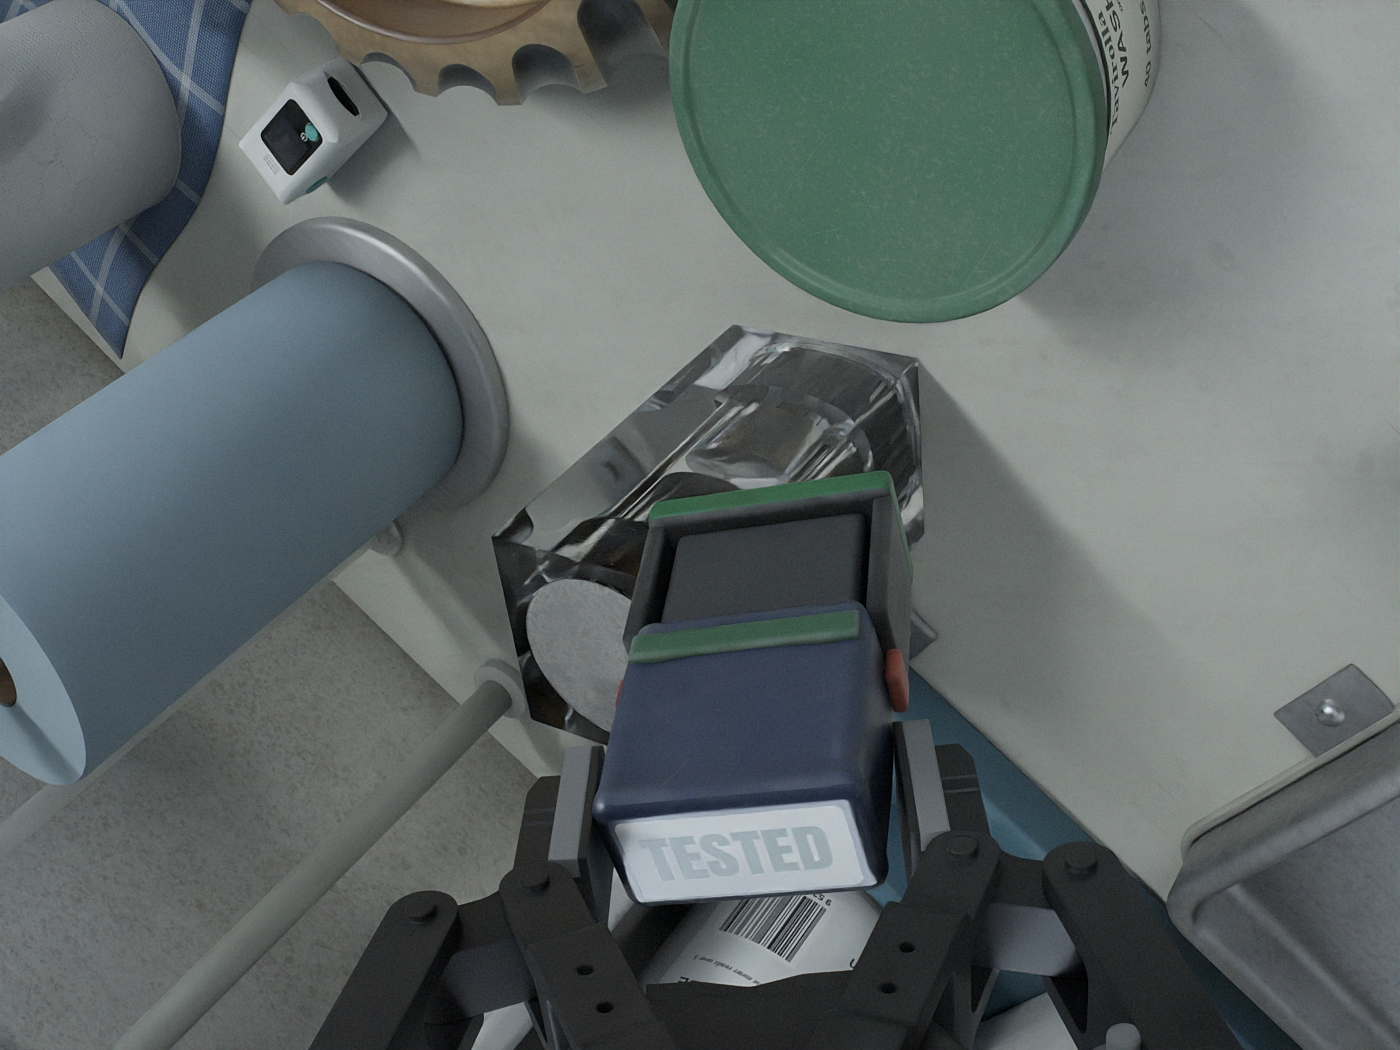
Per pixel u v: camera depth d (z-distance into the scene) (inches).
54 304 34.78
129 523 22.43
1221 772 23.37
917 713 25.05
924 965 8.82
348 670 33.49
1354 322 18.62
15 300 34.36
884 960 8.90
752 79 17.55
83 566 21.76
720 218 23.03
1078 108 15.58
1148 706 23.49
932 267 17.60
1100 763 24.60
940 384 22.50
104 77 26.88
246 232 28.95
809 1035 8.74
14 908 27.65
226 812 30.59
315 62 25.70
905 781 10.85
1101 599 22.93
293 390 24.93
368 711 33.20
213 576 23.33
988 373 21.96
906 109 16.72
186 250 30.22
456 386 27.36
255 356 25.02
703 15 17.43
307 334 25.67
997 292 17.24
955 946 9.05
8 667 22.09
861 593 12.31
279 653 32.95
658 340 24.92
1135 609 22.69
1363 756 21.10
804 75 17.16
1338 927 23.44
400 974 9.52
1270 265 18.86
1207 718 23.00
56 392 33.66
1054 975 9.90
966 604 24.38
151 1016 25.07
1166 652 22.79
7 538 21.43
